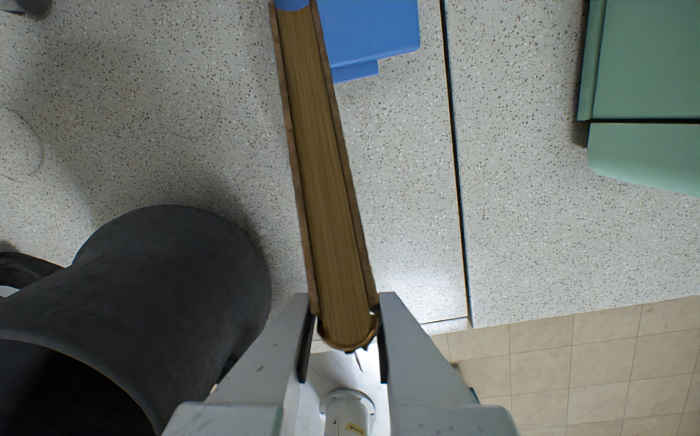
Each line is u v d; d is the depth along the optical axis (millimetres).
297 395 80
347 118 277
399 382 69
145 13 252
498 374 1471
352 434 529
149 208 264
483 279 335
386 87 266
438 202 303
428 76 261
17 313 150
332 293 79
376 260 331
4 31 262
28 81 276
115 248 227
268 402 65
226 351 244
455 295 344
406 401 65
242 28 253
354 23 202
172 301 201
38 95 281
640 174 212
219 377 254
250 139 288
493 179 292
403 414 60
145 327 174
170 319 191
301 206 83
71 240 338
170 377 173
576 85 259
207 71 267
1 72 274
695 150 173
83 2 251
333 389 601
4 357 202
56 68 271
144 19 254
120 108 282
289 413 71
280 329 89
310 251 80
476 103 267
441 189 298
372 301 76
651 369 1419
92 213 324
